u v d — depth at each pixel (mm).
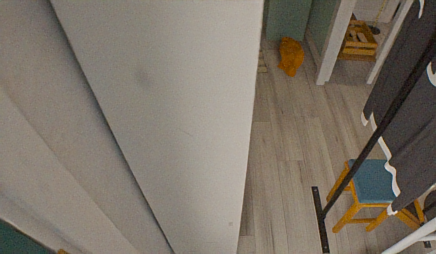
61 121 423
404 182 874
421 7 708
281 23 2181
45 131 380
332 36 1678
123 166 731
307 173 1714
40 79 360
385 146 996
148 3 357
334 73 2125
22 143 307
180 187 834
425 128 738
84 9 357
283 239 1538
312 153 1778
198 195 880
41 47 355
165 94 517
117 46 418
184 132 618
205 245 1307
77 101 473
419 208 1483
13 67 303
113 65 451
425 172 759
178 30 399
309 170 1723
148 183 810
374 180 1226
